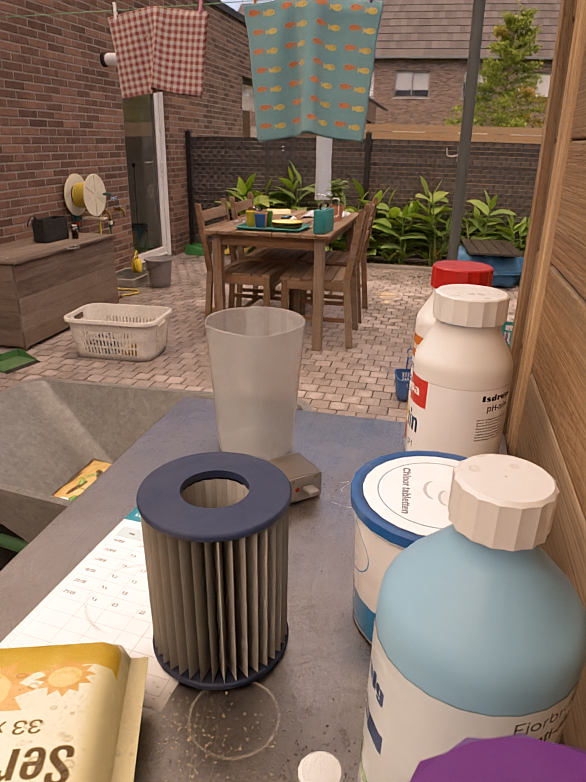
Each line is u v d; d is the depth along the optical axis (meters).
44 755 0.294
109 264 4.519
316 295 3.642
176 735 0.376
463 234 6.512
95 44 4.887
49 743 0.301
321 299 3.644
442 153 6.243
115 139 5.383
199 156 6.884
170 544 0.367
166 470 0.421
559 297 0.554
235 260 4.265
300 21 2.361
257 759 0.361
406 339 4.047
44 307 3.805
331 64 2.419
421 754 0.233
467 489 0.214
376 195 6.259
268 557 0.392
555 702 0.216
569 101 0.590
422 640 0.220
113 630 0.458
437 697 0.218
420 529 0.392
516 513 0.205
